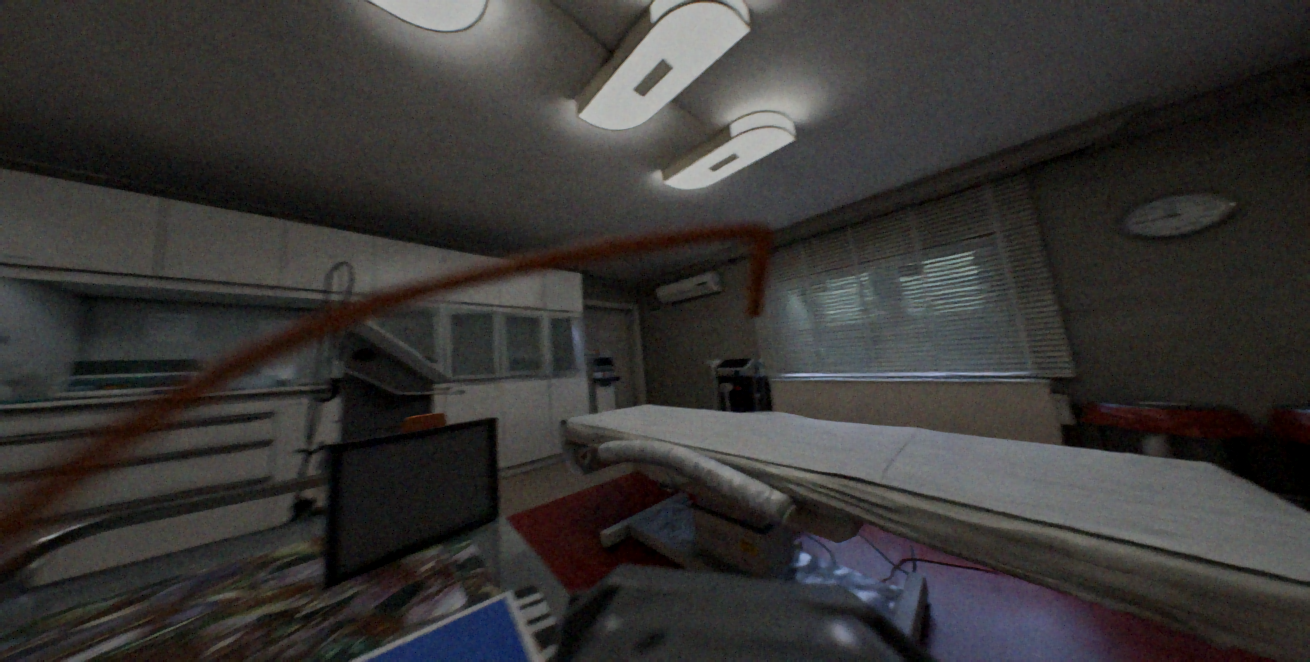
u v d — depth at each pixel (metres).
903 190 2.152
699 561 1.117
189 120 1.330
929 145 1.741
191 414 1.426
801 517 0.775
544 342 2.635
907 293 2.239
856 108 1.450
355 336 0.803
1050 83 1.366
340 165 1.658
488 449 0.505
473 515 0.476
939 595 1.002
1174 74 1.352
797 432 1.036
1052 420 1.679
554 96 1.304
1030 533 0.471
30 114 1.263
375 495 0.391
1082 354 1.731
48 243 1.261
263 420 1.563
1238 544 0.399
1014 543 0.481
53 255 1.265
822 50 1.165
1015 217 1.918
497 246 2.845
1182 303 1.524
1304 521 0.443
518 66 1.167
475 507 0.476
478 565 0.375
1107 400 1.535
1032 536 0.468
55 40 1.003
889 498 0.594
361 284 1.895
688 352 3.778
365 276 1.914
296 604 0.325
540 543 1.417
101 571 0.406
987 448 0.798
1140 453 1.396
